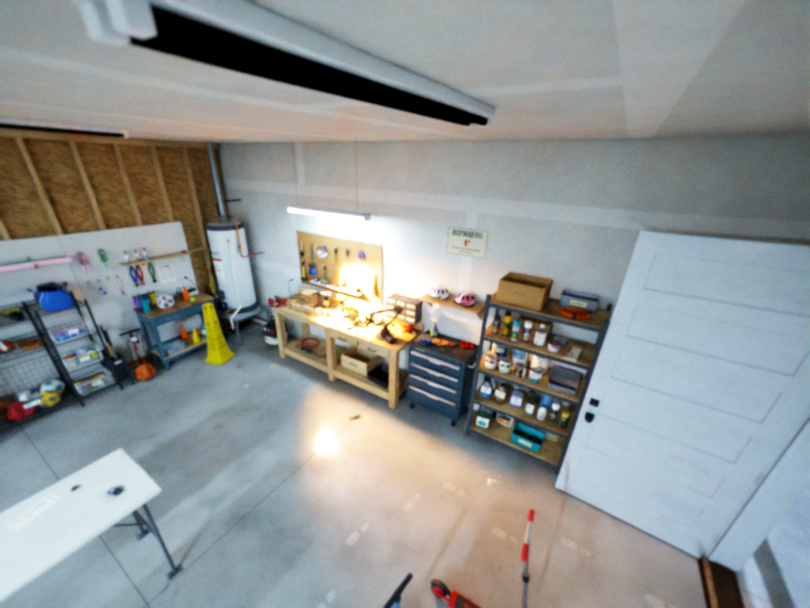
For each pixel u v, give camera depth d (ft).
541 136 8.210
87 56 2.429
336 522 9.299
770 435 6.946
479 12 1.519
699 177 7.744
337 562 8.366
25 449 11.427
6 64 2.784
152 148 14.448
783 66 2.334
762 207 7.387
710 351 7.054
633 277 7.360
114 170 13.811
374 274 14.037
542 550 8.719
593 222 9.182
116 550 8.558
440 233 11.835
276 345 18.079
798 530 9.437
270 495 10.006
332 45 1.873
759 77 2.615
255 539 8.834
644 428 8.332
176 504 9.683
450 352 11.923
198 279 17.806
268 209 16.405
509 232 10.522
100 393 14.119
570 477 9.974
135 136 12.684
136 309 15.228
